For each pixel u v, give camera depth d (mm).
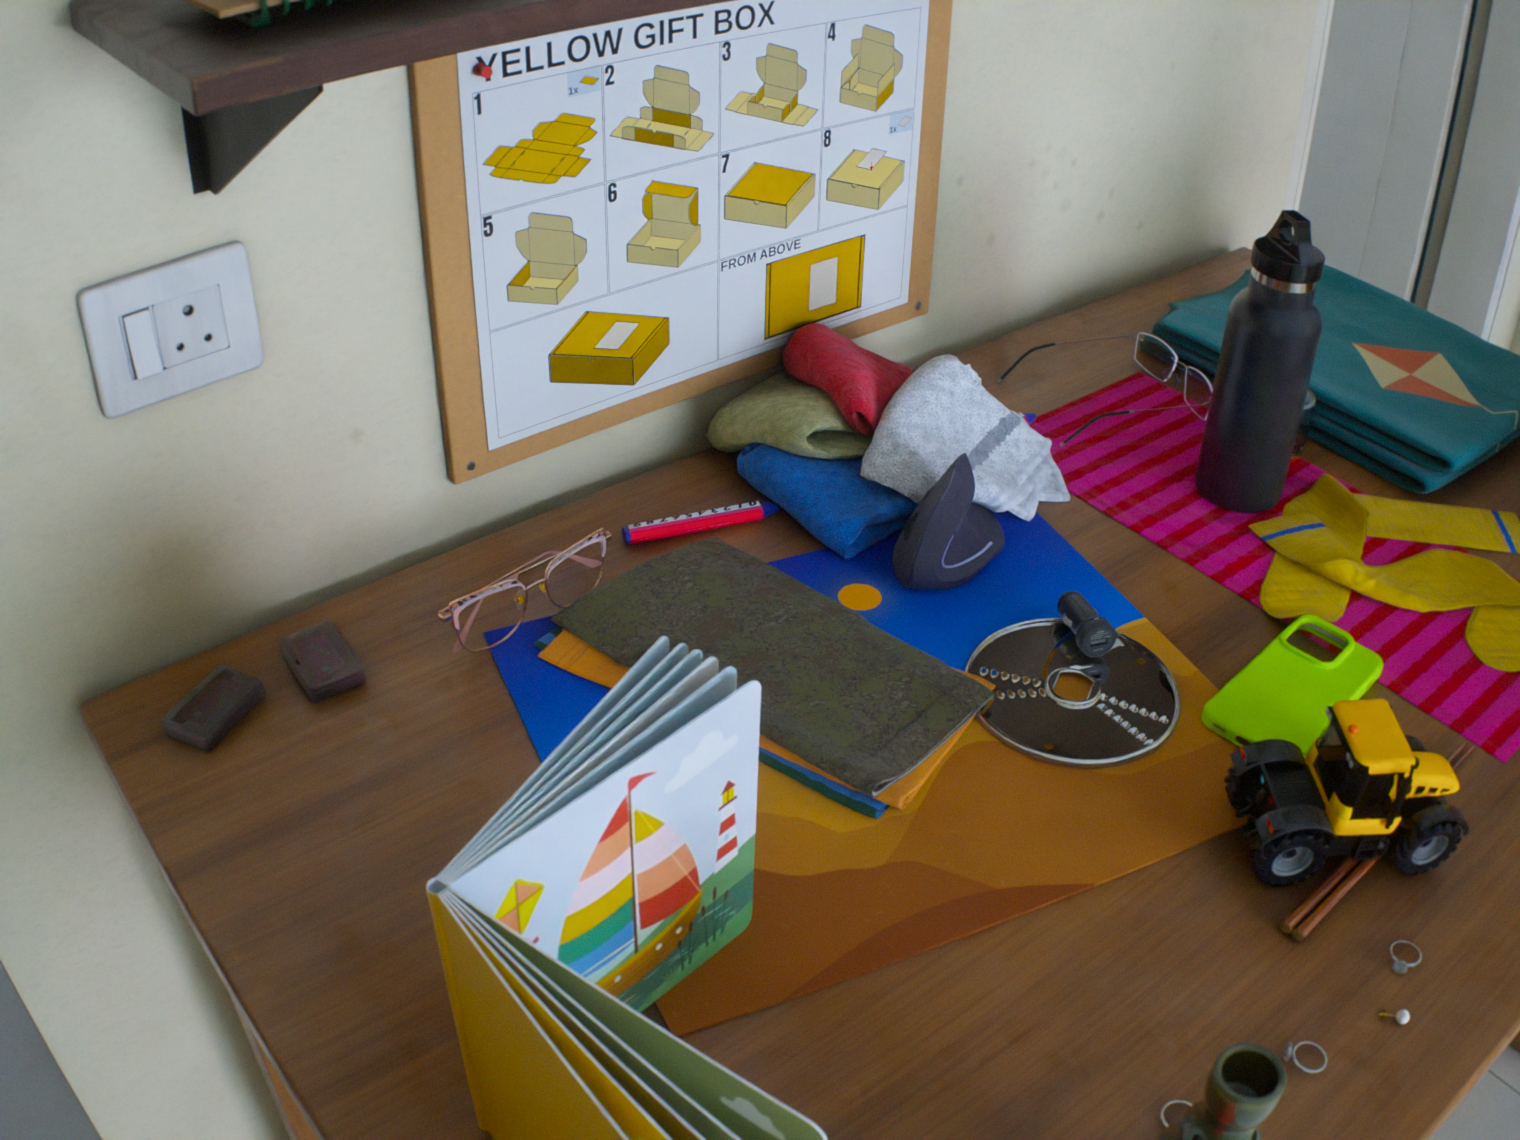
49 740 910
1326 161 2361
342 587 1019
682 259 1060
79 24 682
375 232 897
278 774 845
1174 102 1378
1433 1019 701
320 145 841
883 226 1181
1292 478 1146
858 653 929
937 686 903
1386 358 1265
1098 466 1152
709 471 1134
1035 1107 667
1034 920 767
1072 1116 663
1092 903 777
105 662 914
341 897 768
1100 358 1310
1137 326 1369
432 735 879
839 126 1094
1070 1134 654
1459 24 2048
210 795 828
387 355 950
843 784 836
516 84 896
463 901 541
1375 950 743
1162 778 855
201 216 812
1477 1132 1426
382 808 826
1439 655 957
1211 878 791
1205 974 734
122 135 753
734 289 1109
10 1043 1488
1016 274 1347
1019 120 1242
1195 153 1444
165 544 904
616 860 629
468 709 900
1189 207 1484
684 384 1126
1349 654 939
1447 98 2124
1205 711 891
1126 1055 692
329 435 950
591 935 641
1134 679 927
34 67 697
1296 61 1489
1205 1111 533
